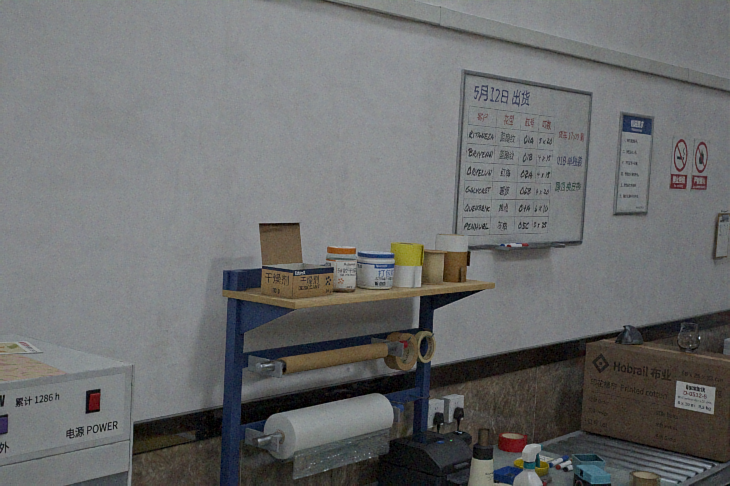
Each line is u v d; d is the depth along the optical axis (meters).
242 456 2.969
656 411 4.017
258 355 2.887
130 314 2.649
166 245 2.718
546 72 4.073
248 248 2.942
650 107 4.791
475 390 3.854
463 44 3.638
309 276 2.729
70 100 2.461
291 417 2.842
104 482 2.107
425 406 3.486
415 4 3.371
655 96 4.820
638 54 4.653
